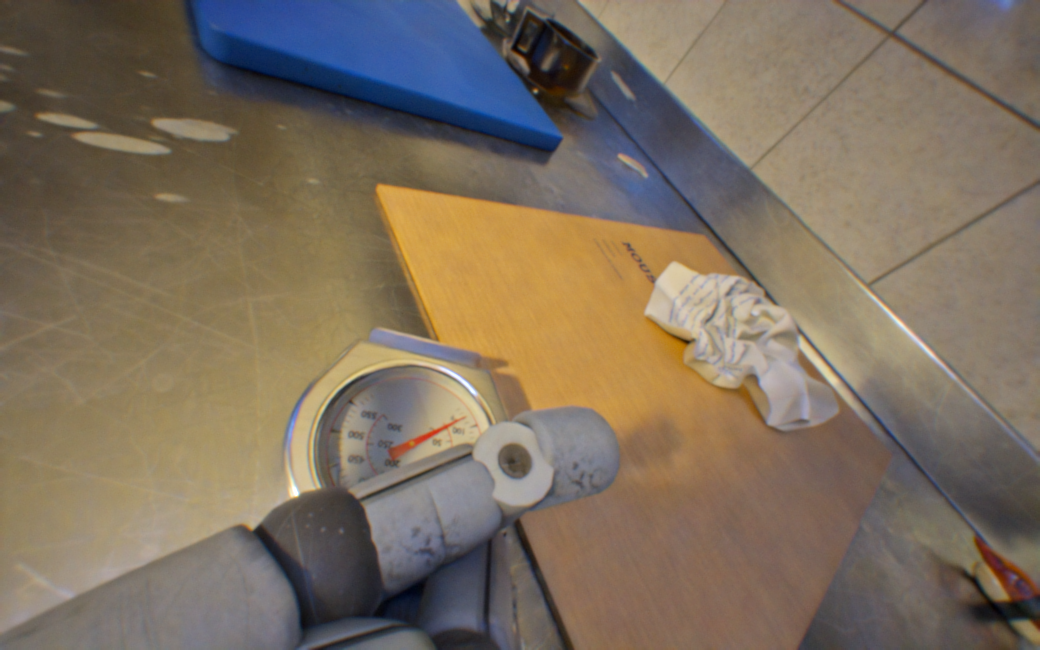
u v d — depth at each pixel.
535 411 0.074
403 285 0.199
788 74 0.489
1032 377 0.365
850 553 0.257
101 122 0.168
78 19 0.196
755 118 0.519
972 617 0.286
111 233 0.143
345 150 0.241
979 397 0.376
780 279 0.491
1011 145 0.364
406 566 0.051
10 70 0.161
